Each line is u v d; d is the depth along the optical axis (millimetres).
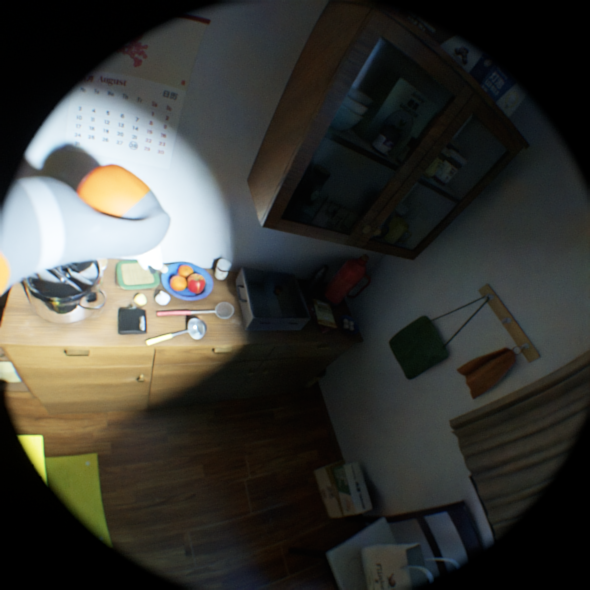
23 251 272
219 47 625
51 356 824
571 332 832
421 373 1315
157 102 687
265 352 1261
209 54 632
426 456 1290
